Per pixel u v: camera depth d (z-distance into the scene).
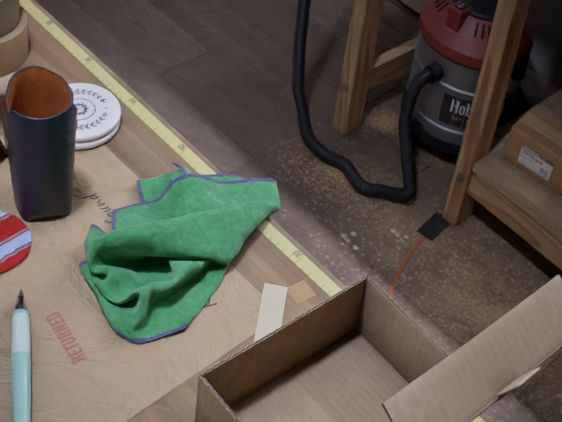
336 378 0.925
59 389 0.879
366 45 2.471
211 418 0.834
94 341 0.924
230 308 0.975
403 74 2.868
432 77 2.413
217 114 2.625
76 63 1.232
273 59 2.838
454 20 2.363
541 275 2.340
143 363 0.913
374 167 2.549
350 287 0.919
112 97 1.164
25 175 0.984
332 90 2.765
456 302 2.243
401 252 2.338
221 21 2.948
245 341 0.949
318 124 2.647
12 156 0.982
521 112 2.813
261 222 1.049
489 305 2.248
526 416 2.028
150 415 0.873
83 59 1.240
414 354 0.909
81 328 0.933
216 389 0.854
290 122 2.639
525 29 2.427
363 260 2.304
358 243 2.342
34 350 0.906
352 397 0.911
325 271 1.028
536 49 2.771
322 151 2.517
